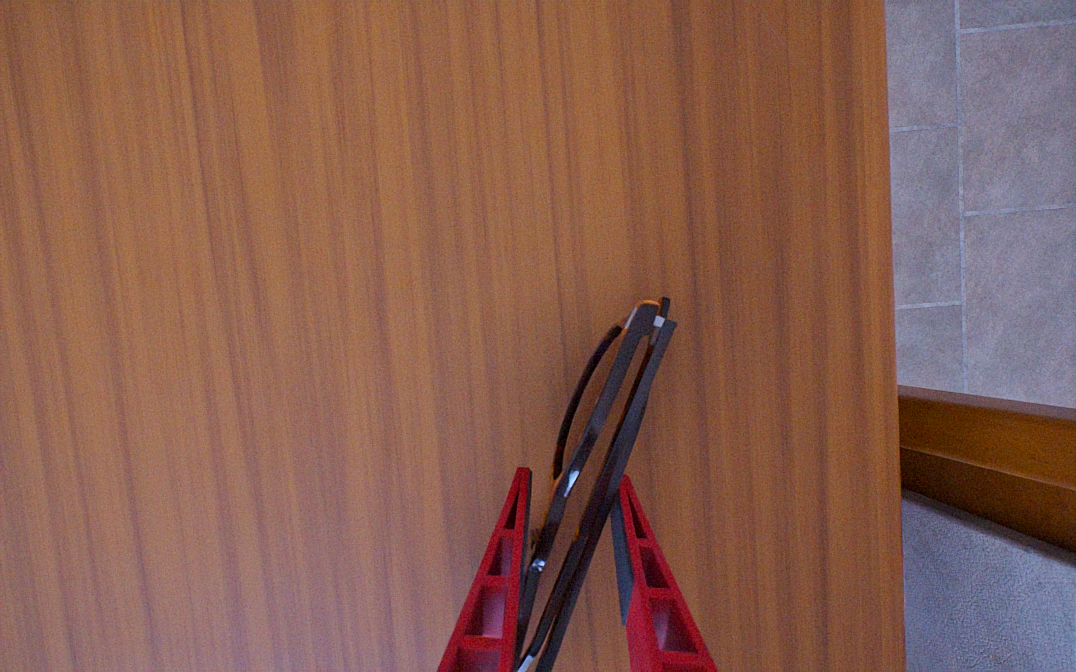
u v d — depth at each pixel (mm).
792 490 178
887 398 175
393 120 172
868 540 179
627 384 177
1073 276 909
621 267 174
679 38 169
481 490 180
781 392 176
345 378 179
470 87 171
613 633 183
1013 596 209
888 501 177
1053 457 173
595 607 182
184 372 180
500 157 173
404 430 180
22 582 187
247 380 180
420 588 183
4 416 183
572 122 171
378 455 180
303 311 178
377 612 184
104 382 181
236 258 177
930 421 218
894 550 179
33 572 186
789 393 176
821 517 178
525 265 175
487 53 170
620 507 143
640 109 170
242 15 171
